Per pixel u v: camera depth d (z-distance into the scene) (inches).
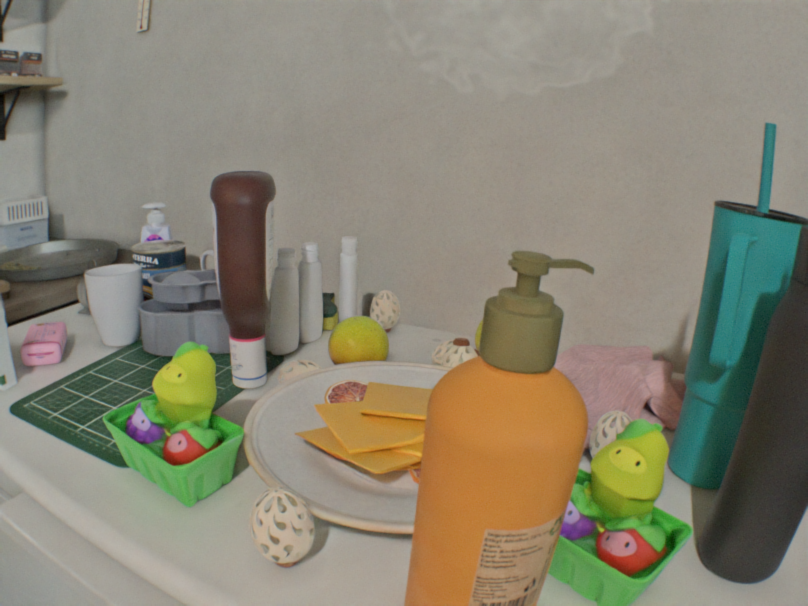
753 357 15.01
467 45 32.58
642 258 31.69
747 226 14.39
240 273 20.43
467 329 37.56
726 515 12.36
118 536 13.49
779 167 26.70
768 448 11.21
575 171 32.06
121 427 16.56
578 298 33.95
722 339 14.55
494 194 34.48
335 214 39.44
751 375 15.17
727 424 16.00
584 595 12.41
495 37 31.72
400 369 23.32
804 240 10.57
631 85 29.28
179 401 15.66
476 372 9.69
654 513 13.10
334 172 38.63
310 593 12.51
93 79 47.00
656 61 28.24
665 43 27.69
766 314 14.56
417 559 10.58
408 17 33.54
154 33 42.38
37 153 52.40
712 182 28.76
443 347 25.57
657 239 31.02
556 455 8.86
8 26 44.84
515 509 9.03
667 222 30.52
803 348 10.34
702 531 13.77
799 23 23.93
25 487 15.21
